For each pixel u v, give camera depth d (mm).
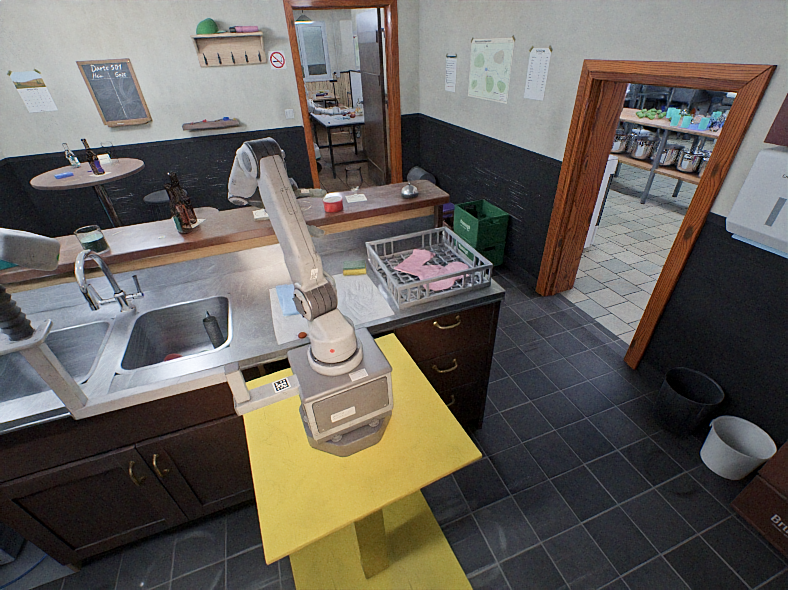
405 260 1652
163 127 3560
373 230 1784
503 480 1744
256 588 1435
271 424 958
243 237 1547
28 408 1062
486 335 1587
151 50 3244
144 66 3283
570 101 2288
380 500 788
